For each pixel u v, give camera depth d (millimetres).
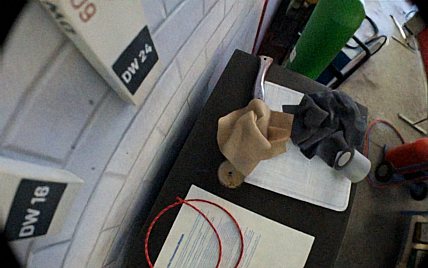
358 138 380
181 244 334
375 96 1610
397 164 1211
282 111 421
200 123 414
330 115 386
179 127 469
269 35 1781
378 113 1549
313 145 396
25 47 81
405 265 988
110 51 130
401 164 1171
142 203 426
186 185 369
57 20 89
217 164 384
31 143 113
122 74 158
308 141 388
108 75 149
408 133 1498
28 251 125
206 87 552
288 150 393
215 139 401
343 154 372
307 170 381
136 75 179
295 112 420
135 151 297
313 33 653
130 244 448
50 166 140
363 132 370
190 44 321
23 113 98
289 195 364
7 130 89
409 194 1306
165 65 273
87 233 233
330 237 341
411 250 1017
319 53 702
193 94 464
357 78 1665
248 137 337
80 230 214
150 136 329
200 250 331
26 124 104
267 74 457
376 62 1763
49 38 96
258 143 324
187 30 286
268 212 357
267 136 396
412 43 1986
